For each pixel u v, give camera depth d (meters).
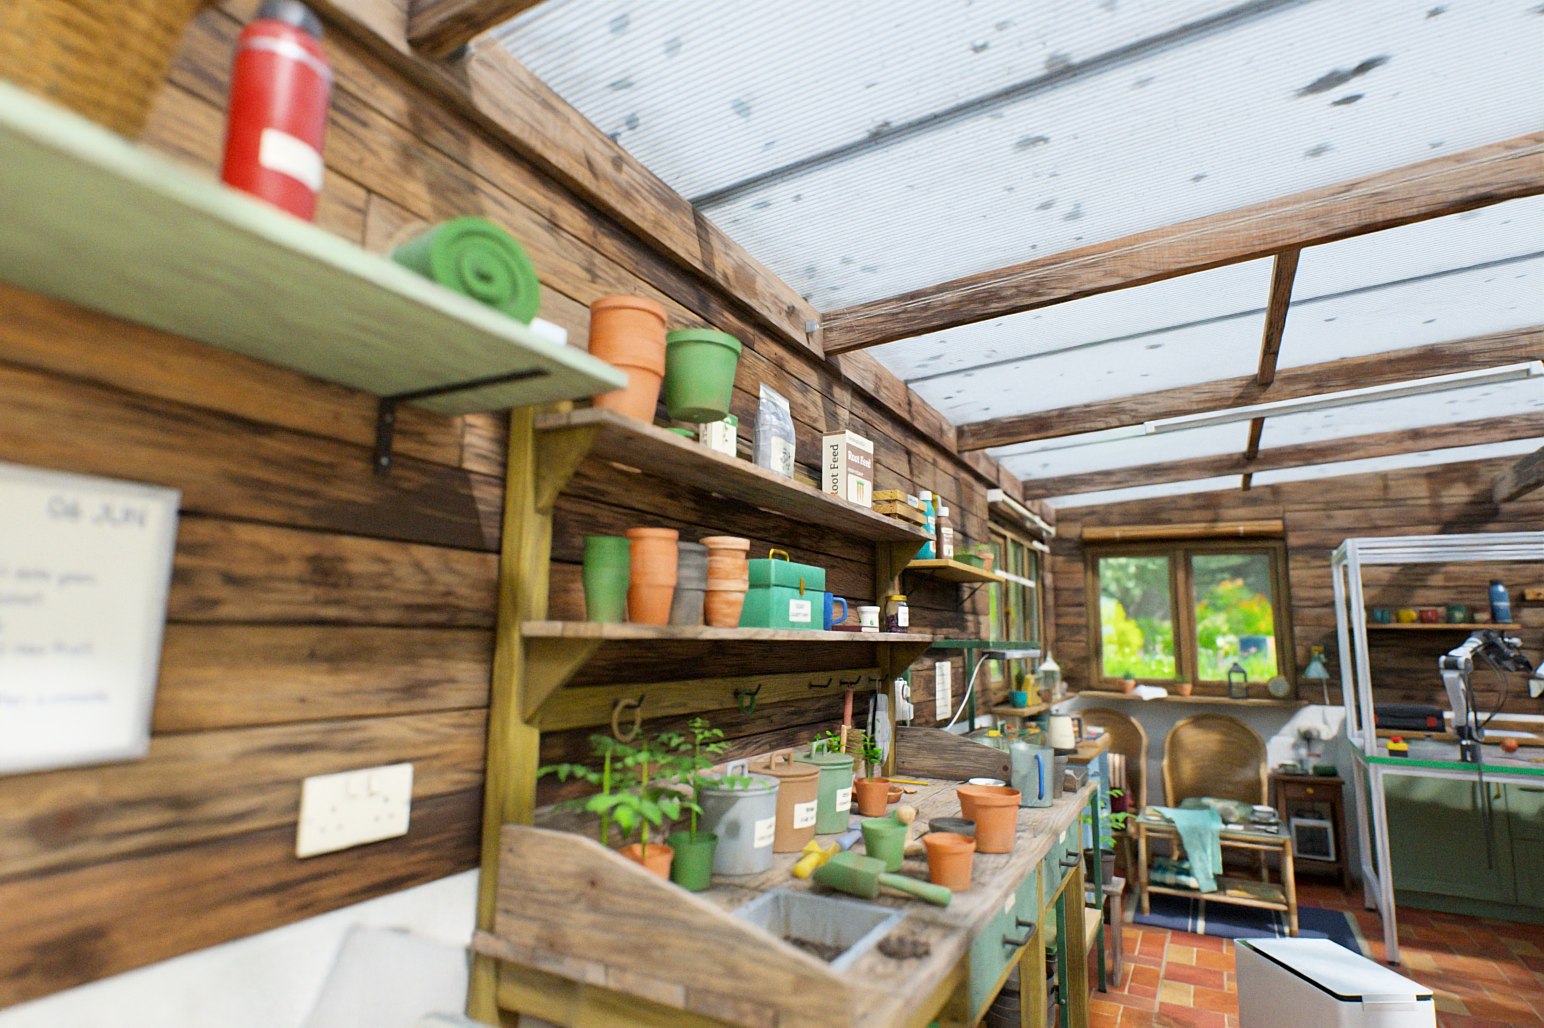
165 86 0.903
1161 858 4.292
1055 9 1.297
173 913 0.864
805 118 1.533
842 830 1.814
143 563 0.850
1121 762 5.148
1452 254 2.185
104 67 0.605
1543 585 4.512
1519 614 4.541
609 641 1.509
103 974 0.807
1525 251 2.185
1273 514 5.165
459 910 1.181
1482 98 1.554
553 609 1.385
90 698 0.804
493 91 1.292
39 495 0.778
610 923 1.065
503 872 1.162
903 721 2.793
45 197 0.610
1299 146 1.681
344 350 0.933
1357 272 2.269
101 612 0.816
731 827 1.477
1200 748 5.080
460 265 0.875
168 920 0.859
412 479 1.153
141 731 0.837
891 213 1.872
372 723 1.078
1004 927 1.484
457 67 1.230
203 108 0.936
